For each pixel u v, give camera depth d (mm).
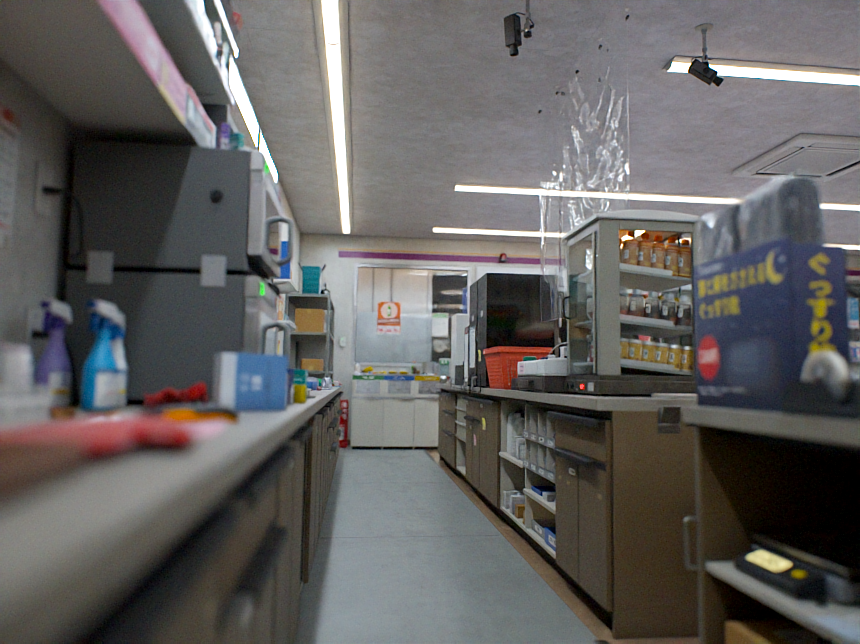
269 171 1831
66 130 1703
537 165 5585
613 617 2202
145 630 415
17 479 407
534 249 8717
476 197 6601
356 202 6858
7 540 320
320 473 3165
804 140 4797
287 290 5572
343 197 6513
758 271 1421
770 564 1452
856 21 3294
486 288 4309
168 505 453
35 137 1542
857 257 9276
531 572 2929
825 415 1160
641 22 3332
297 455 1874
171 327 1674
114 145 1699
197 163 1720
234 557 913
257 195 1731
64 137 1692
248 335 1695
